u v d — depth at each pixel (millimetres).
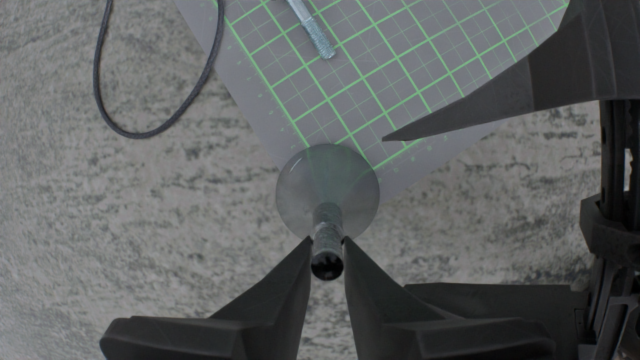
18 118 187
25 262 207
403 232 202
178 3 176
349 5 178
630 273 64
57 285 210
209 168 195
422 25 180
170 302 210
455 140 191
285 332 79
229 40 181
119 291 209
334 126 189
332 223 115
